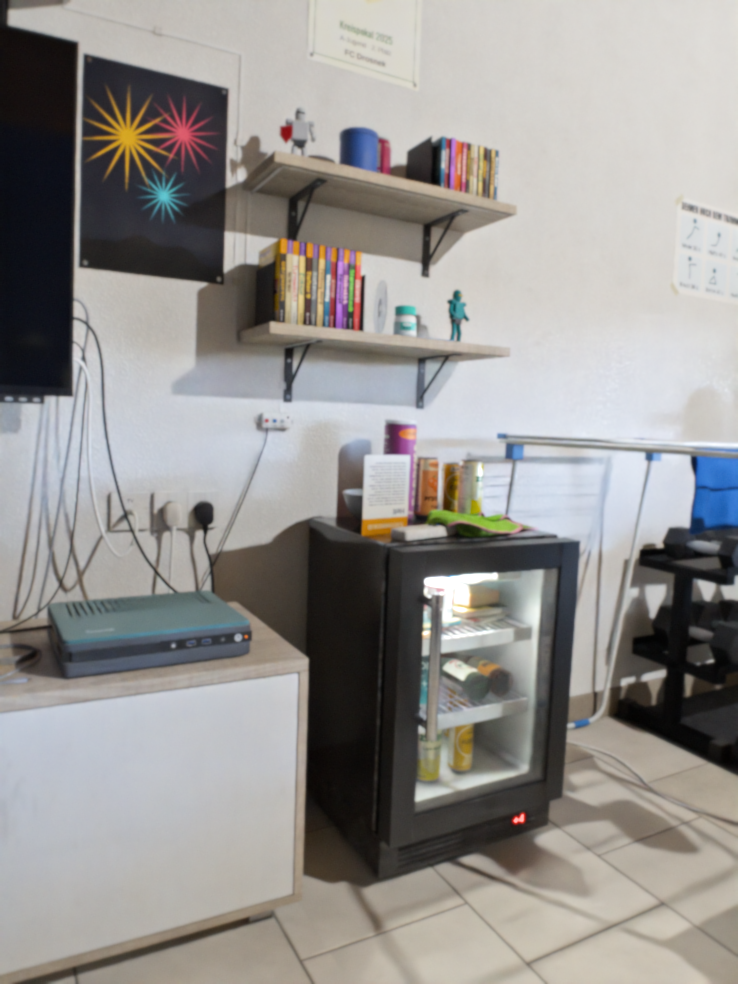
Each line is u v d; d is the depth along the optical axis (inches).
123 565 57.75
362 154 58.27
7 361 48.41
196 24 56.22
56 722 39.30
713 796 67.56
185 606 49.00
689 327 87.31
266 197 60.42
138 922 42.61
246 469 61.95
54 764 39.45
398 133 65.77
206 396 59.67
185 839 43.56
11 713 38.13
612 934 48.19
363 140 58.18
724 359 91.11
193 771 43.40
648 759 75.22
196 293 58.43
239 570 62.53
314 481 65.14
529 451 76.89
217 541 61.33
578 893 52.62
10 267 47.91
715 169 87.05
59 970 43.05
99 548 56.73
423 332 69.12
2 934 38.89
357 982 43.31
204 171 57.67
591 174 77.43
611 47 77.17
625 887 53.42
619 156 79.16
